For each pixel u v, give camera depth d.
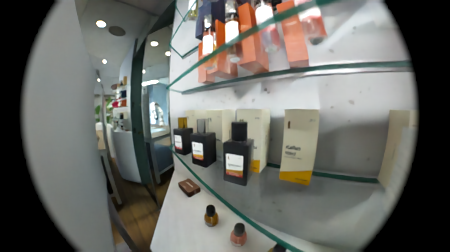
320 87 0.161
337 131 0.144
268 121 0.216
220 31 0.222
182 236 0.202
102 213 0.217
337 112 0.143
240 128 0.167
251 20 0.164
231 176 0.168
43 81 0.066
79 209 0.105
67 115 0.152
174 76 0.513
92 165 0.294
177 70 0.491
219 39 0.220
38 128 0.057
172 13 0.746
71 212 0.078
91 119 0.391
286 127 0.160
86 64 0.275
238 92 0.282
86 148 0.267
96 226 0.137
